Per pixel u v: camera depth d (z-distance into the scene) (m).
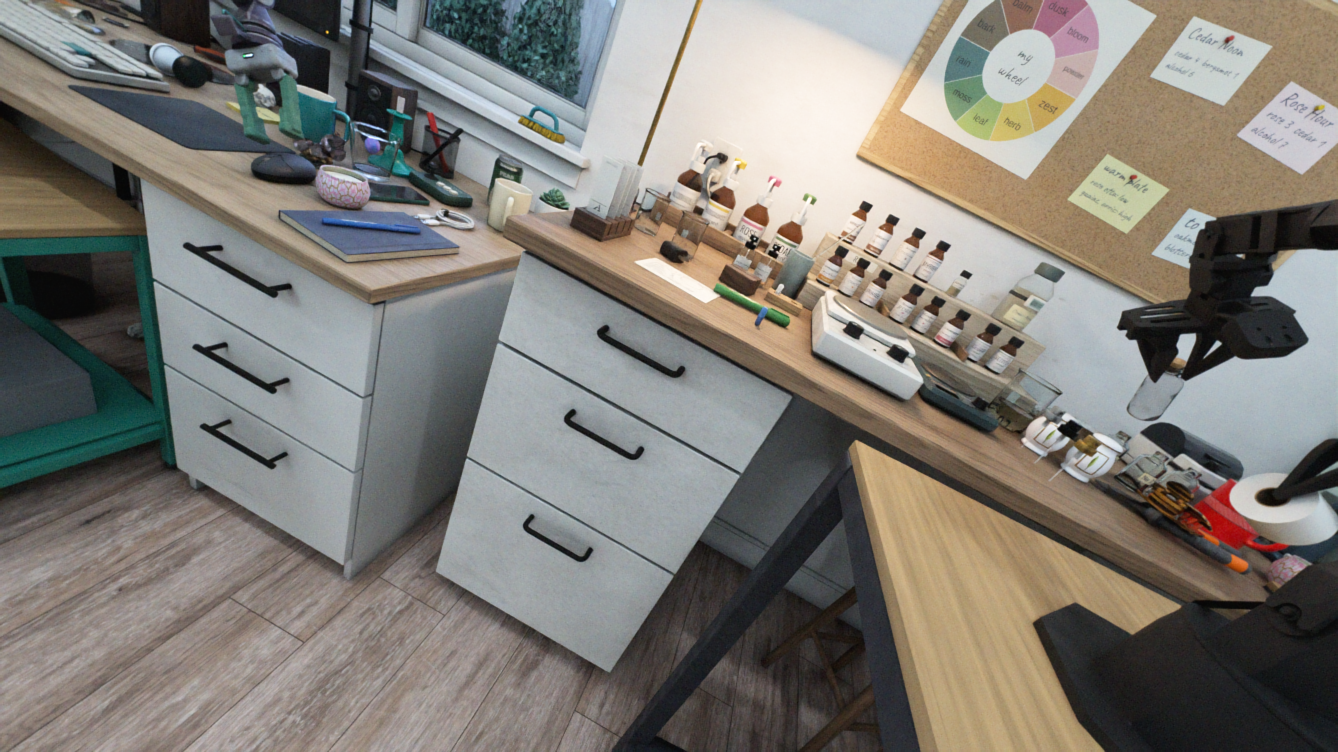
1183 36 0.828
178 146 0.741
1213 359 0.598
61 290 1.315
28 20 0.828
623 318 0.673
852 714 0.986
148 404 0.994
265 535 1.022
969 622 0.357
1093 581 0.509
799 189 1.093
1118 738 0.308
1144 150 0.900
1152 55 0.848
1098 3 0.840
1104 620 0.429
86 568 0.852
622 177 0.716
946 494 0.534
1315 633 0.279
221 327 0.783
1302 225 0.446
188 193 0.658
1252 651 0.301
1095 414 1.113
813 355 0.694
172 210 0.711
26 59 0.766
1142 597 0.528
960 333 0.993
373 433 0.830
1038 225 0.990
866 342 0.701
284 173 0.776
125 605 0.833
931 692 0.285
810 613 1.505
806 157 1.064
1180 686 0.310
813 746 1.041
